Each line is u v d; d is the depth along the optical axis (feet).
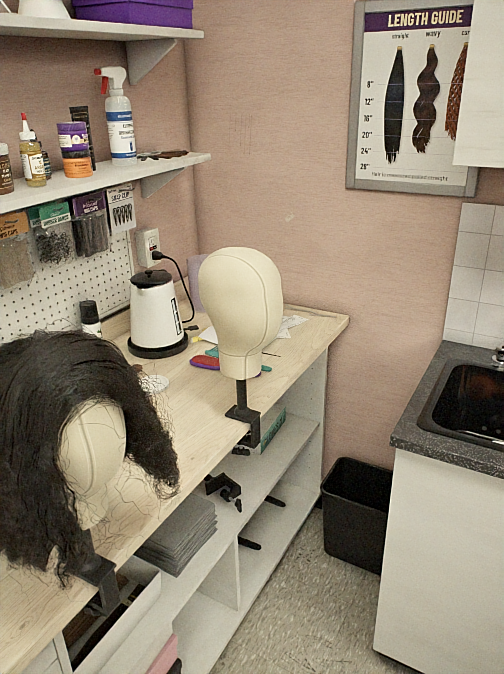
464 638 4.579
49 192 3.725
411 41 4.579
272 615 5.860
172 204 5.985
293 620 5.801
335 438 6.700
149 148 5.482
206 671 5.007
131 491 3.487
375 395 6.164
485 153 3.740
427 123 4.767
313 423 6.571
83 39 4.518
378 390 6.120
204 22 5.429
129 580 4.576
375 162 5.122
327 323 5.727
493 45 3.475
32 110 4.232
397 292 5.546
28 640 2.581
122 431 2.456
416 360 5.741
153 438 2.541
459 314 5.284
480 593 4.309
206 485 5.433
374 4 4.586
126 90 5.052
